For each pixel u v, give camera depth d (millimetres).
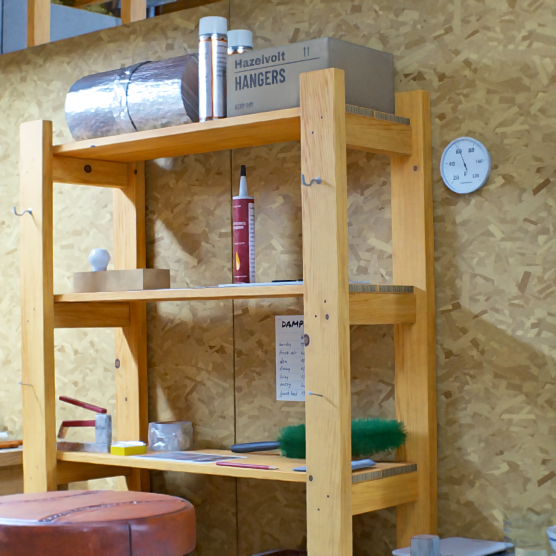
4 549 2210
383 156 2876
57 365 3568
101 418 3042
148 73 2987
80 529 2191
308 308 2538
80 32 4423
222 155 3185
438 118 2784
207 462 2806
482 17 2715
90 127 3114
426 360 2737
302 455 2868
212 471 2749
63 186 3563
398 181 2790
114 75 3077
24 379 3091
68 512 2282
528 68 2643
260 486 3091
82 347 3502
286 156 3055
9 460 3299
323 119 2522
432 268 2763
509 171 2670
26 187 3097
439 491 2767
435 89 2790
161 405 3306
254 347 3109
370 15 2903
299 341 3020
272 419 3070
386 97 2747
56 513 2270
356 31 2928
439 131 2782
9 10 4173
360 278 2912
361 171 2915
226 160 3176
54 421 3065
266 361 3084
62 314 3131
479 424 2707
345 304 2510
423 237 2747
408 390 2765
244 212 2973
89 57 3506
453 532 2742
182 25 3281
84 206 3506
